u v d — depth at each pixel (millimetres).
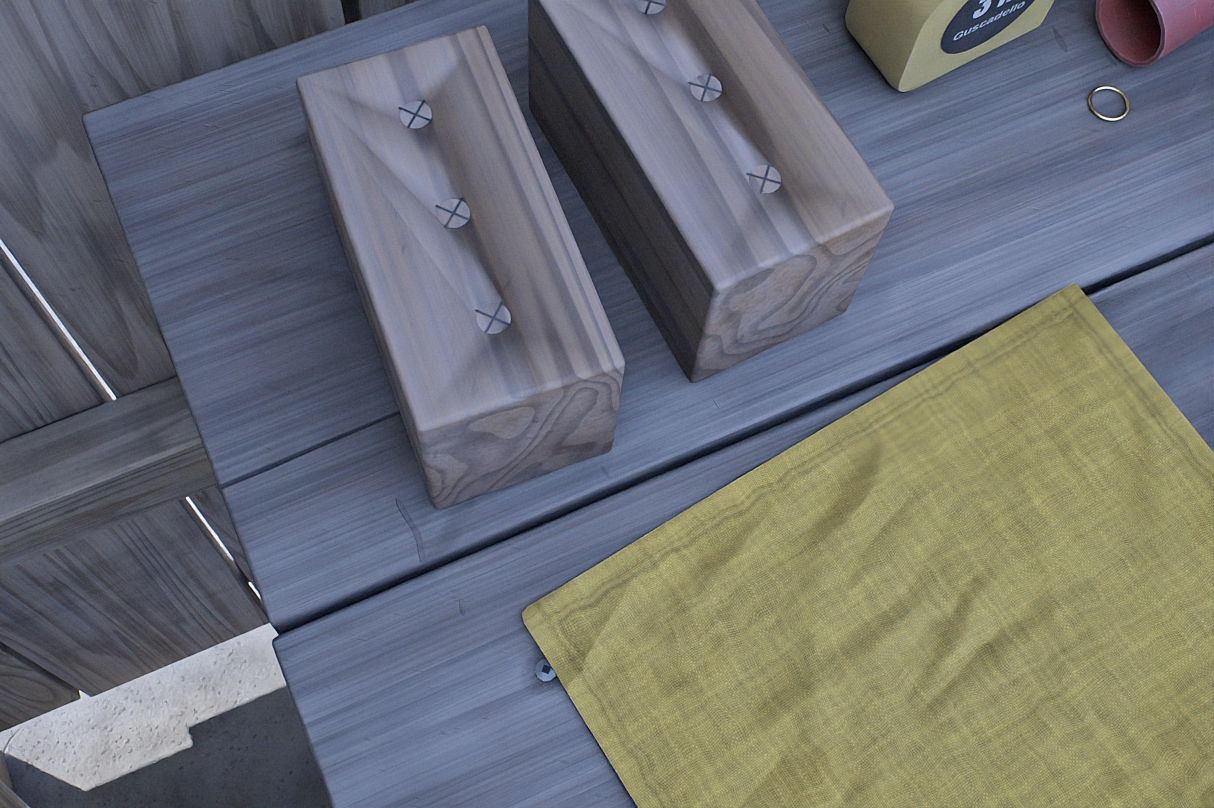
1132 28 507
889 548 432
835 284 432
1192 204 485
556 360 377
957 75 502
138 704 1274
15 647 1050
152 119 484
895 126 493
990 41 494
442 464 397
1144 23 507
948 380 454
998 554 432
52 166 582
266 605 421
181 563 1044
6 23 502
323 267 465
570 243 391
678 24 421
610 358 378
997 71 503
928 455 444
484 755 406
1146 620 426
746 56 417
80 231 629
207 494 951
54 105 550
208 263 464
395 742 407
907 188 484
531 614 421
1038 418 450
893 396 451
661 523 435
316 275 463
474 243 390
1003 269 473
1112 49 505
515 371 376
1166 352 463
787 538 433
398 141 402
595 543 432
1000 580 429
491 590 425
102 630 1098
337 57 496
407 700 412
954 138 492
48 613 1018
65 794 1242
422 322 380
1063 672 419
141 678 1283
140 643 1165
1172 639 424
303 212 472
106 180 475
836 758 407
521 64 498
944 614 425
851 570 430
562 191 479
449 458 395
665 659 417
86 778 1248
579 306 384
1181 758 409
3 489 754
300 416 444
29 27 508
